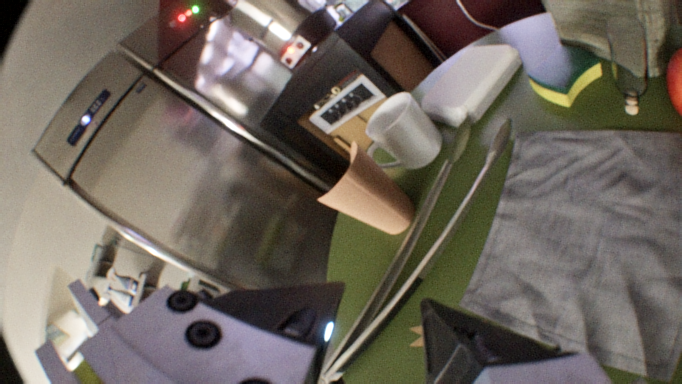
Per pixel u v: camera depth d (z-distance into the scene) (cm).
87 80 45.7
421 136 29.2
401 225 28.9
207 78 94.5
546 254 15.0
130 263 107.2
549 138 19.2
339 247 38.6
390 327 23.0
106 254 92.4
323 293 8.1
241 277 95.3
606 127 13.8
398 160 32.9
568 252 13.5
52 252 55.3
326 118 113.3
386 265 28.7
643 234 8.4
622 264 9.2
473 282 19.0
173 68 80.9
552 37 23.3
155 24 69.9
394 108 33.7
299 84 88.4
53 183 61.9
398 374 18.7
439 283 21.8
